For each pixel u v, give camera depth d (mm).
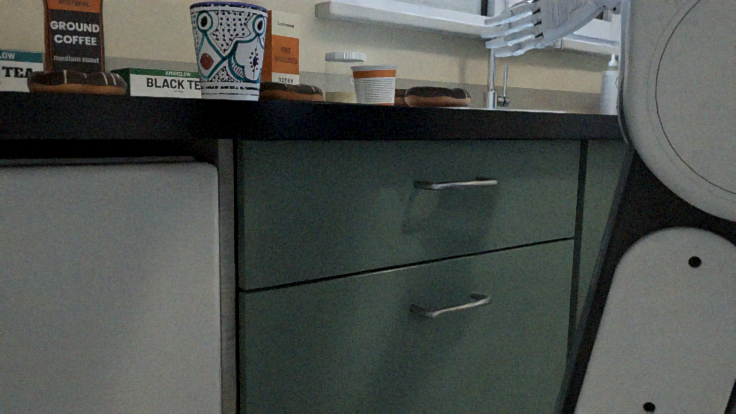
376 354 825
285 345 735
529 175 976
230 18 647
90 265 577
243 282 695
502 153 930
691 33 336
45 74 715
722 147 338
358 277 790
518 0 1820
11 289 539
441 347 900
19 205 535
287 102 650
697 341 385
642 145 354
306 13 1357
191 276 640
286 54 1129
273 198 701
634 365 400
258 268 700
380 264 810
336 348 782
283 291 724
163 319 627
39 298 554
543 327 1048
